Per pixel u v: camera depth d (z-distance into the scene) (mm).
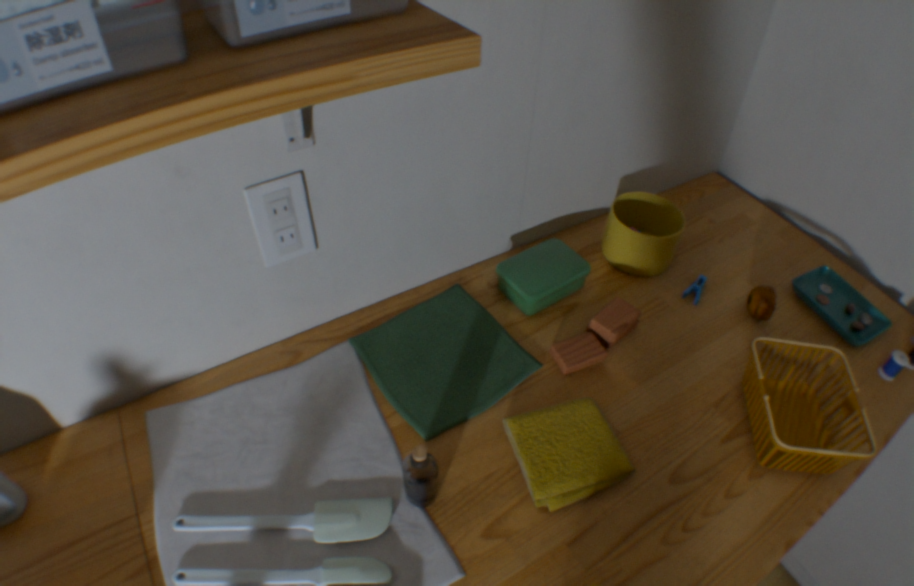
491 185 790
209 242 603
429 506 596
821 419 662
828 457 567
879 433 654
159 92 312
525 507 597
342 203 670
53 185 465
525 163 797
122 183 504
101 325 590
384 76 360
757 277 874
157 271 589
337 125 596
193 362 703
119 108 298
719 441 655
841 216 902
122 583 514
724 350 761
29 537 537
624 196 890
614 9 690
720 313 814
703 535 569
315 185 632
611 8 686
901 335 782
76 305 556
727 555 551
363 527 567
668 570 542
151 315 621
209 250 610
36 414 610
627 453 645
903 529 950
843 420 618
